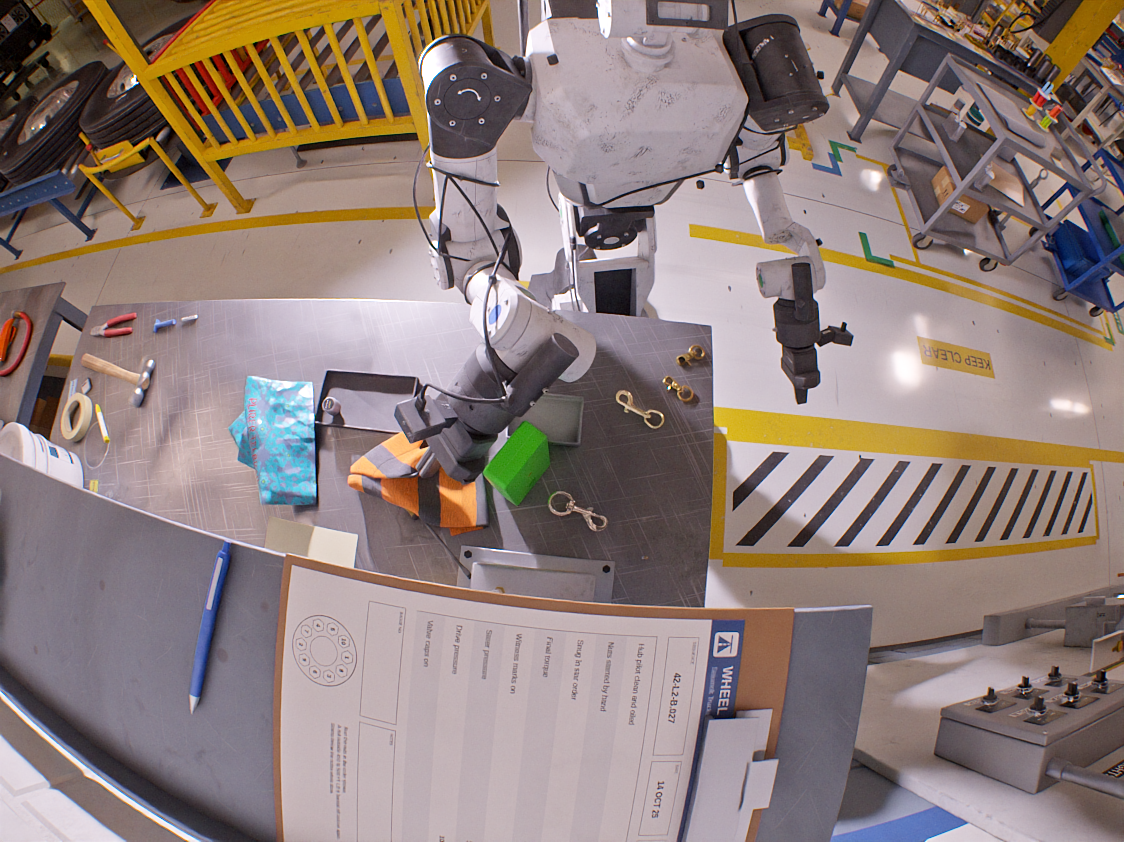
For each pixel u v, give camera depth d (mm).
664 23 359
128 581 262
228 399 758
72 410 755
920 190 1815
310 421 725
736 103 472
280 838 204
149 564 267
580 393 745
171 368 784
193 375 776
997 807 227
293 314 806
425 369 764
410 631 255
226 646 251
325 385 754
